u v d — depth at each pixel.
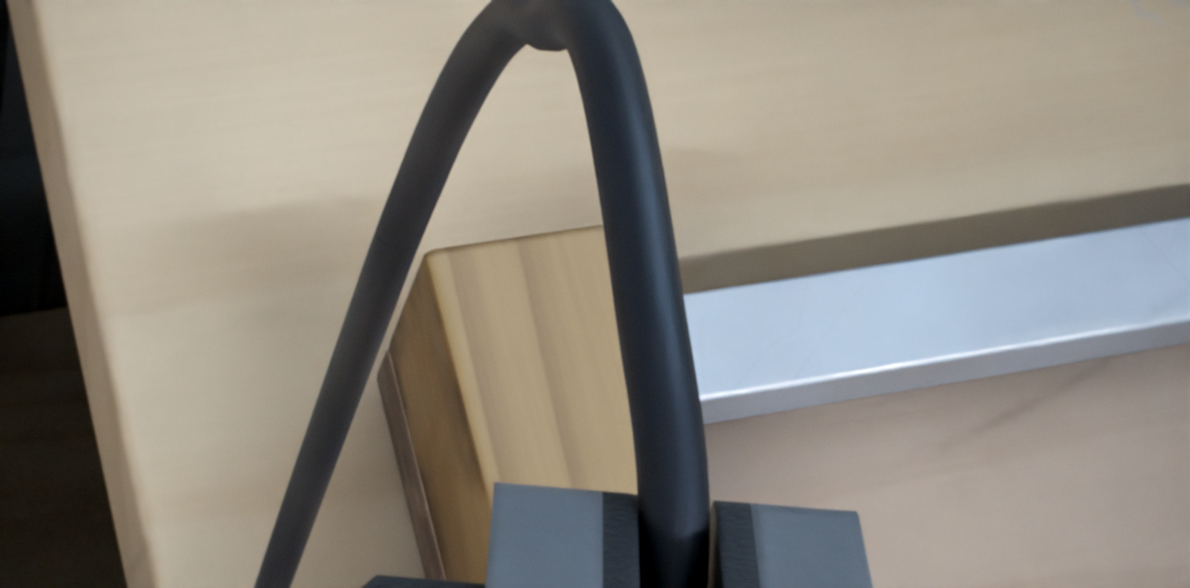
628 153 0.145
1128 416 0.486
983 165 0.516
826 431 0.473
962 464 0.475
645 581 0.136
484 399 0.424
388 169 0.491
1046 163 0.519
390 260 0.216
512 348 0.428
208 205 0.481
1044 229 0.513
